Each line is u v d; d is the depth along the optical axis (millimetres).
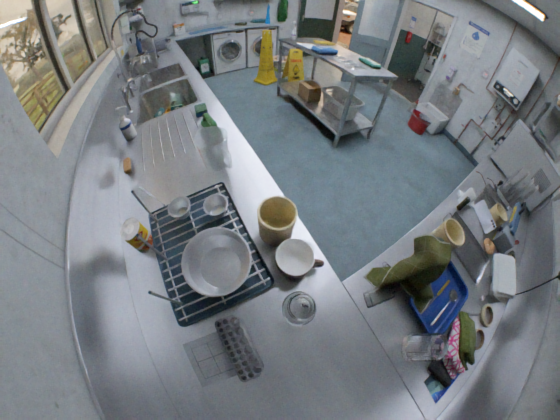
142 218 635
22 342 82
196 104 1014
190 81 1196
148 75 881
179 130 886
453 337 433
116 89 881
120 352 308
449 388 368
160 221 630
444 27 2586
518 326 334
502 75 1149
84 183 428
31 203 199
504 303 468
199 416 346
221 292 485
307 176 1953
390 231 1700
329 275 581
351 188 1916
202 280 514
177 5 1992
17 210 155
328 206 1792
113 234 538
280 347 472
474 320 487
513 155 843
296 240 565
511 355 268
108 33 940
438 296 542
